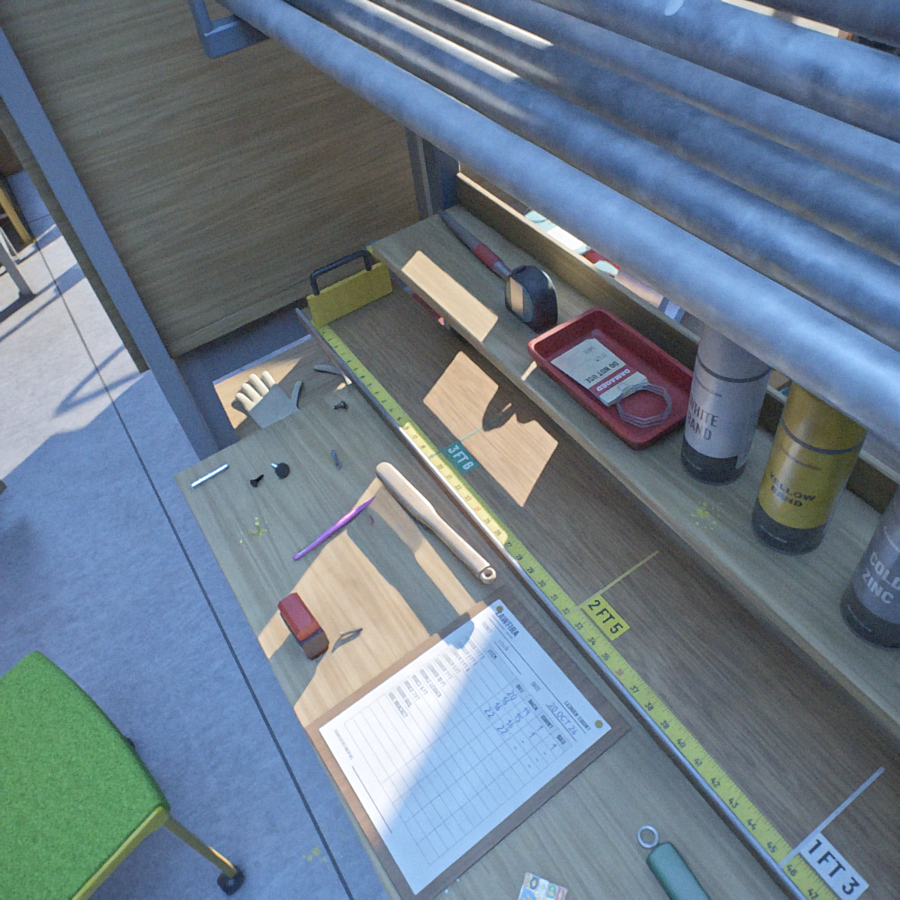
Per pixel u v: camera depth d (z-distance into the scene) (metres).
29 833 1.210
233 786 1.677
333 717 0.935
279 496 1.187
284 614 0.964
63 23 1.040
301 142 1.333
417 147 1.303
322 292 1.383
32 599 2.068
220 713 1.794
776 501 0.675
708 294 0.413
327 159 1.379
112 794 1.232
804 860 0.766
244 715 1.784
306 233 1.443
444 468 1.162
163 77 1.149
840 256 0.410
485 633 0.989
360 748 0.905
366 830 0.844
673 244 0.433
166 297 1.356
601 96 0.586
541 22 0.699
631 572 1.008
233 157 1.279
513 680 0.942
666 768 0.859
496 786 0.861
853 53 0.366
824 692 0.877
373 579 1.068
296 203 1.395
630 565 1.015
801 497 0.652
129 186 1.211
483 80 0.613
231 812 1.640
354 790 0.875
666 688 0.899
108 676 1.889
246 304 1.457
